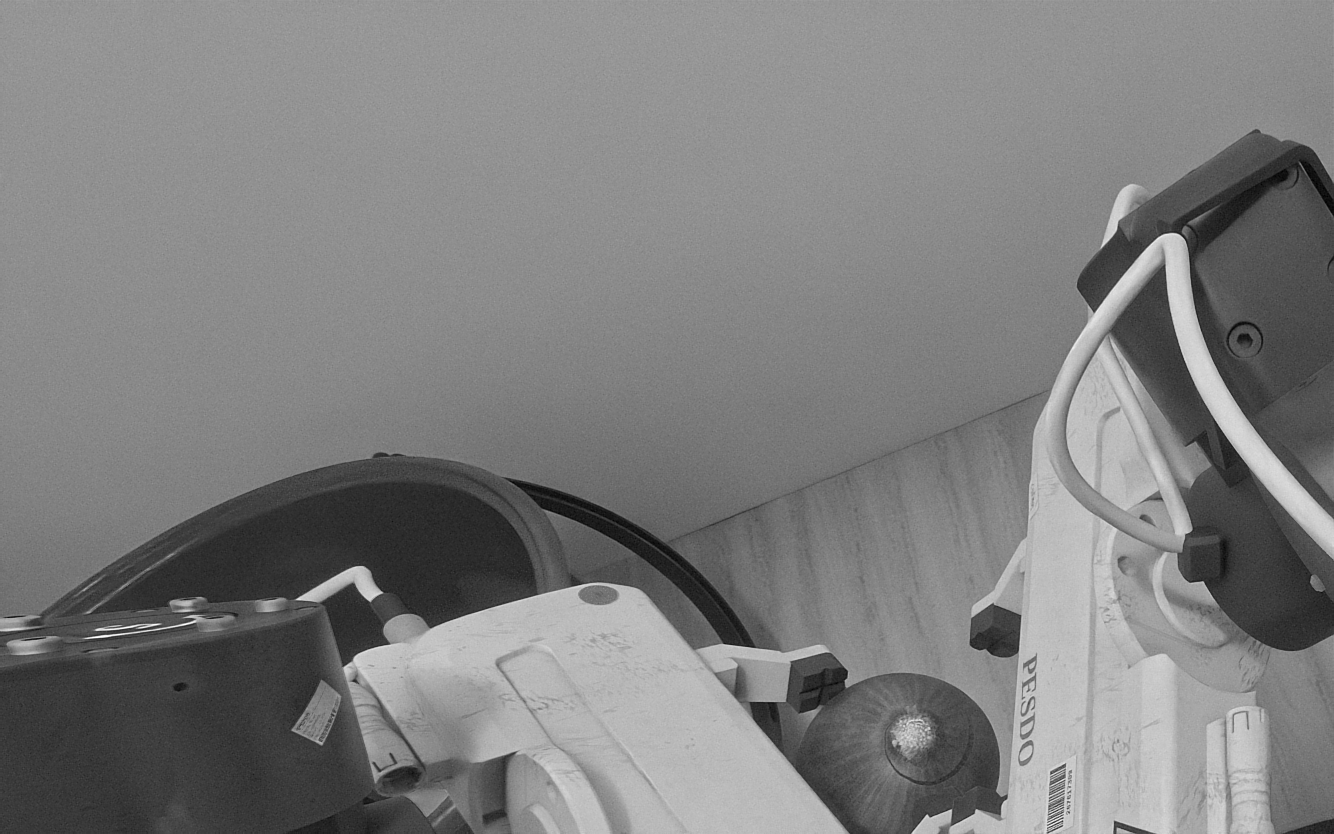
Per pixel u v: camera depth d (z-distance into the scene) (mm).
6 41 629
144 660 277
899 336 890
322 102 662
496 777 375
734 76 703
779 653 446
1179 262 236
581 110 694
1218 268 258
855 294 848
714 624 826
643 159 726
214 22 630
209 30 632
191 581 703
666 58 685
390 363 786
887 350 897
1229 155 262
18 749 266
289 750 295
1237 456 292
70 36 629
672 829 362
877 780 414
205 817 286
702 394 877
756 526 977
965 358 927
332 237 715
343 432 817
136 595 691
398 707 385
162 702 279
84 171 671
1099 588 332
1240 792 301
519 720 375
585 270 772
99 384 758
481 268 752
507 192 719
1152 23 757
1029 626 379
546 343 806
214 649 283
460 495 690
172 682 280
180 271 714
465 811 378
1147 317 284
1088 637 353
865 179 780
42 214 684
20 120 652
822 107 733
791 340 863
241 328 746
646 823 361
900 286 855
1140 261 248
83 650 276
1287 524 249
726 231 779
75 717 272
